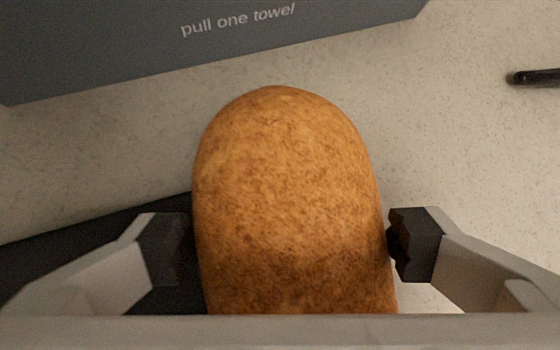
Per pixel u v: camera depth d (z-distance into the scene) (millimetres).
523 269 62
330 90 163
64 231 124
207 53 148
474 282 70
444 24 185
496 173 165
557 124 179
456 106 172
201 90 152
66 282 65
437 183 159
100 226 127
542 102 182
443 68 177
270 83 158
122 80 146
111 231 127
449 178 161
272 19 140
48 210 129
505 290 58
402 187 155
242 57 159
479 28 188
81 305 63
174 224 89
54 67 123
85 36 113
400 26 179
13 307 59
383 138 160
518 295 56
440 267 78
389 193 154
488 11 192
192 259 129
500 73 182
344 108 161
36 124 137
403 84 170
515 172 167
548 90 184
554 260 158
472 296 72
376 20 171
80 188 133
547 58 190
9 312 58
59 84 133
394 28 178
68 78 132
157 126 144
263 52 162
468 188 161
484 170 165
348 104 162
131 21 114
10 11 94
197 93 151
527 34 193
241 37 145
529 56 189
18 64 115
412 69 173
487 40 187
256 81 157
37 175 132
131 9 108
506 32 190
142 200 136
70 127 138
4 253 119
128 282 79
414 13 177
